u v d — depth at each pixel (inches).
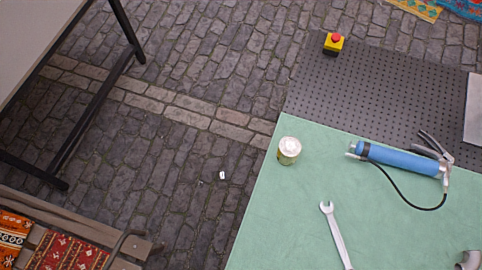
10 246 55.13
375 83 50.96
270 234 41.41
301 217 42.30
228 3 103.53
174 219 75.47
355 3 103.52
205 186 78.70
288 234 41.40
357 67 52.23
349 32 98.64
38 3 53.43
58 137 84.09
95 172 80.27
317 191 43.74
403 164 43.40
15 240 55.69
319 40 54.52
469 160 45.59
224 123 85.76
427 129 47.62
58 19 58.33
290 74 92.33
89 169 80.53
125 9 102.67
